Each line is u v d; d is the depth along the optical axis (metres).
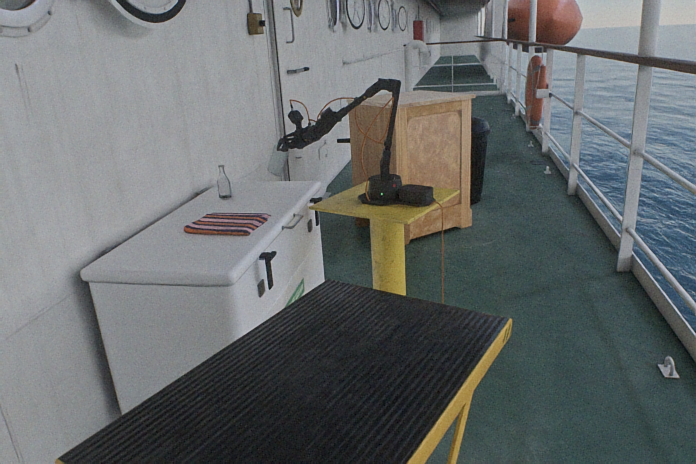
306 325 1.116
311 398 0.885
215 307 1.527
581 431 1.660
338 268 2.986
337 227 3.641
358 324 1.105
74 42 1.587
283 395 0.896
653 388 1.830
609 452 1.567
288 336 1.078
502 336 1.047
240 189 2.337
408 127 3.059
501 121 7.464
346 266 3.006
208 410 0.870
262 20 2.922
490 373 1.981
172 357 1.620
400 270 2.157
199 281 1.494
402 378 0.922
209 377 0.959
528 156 5.315
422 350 0.999
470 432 1.692
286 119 3.418
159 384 1.668
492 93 10.519
